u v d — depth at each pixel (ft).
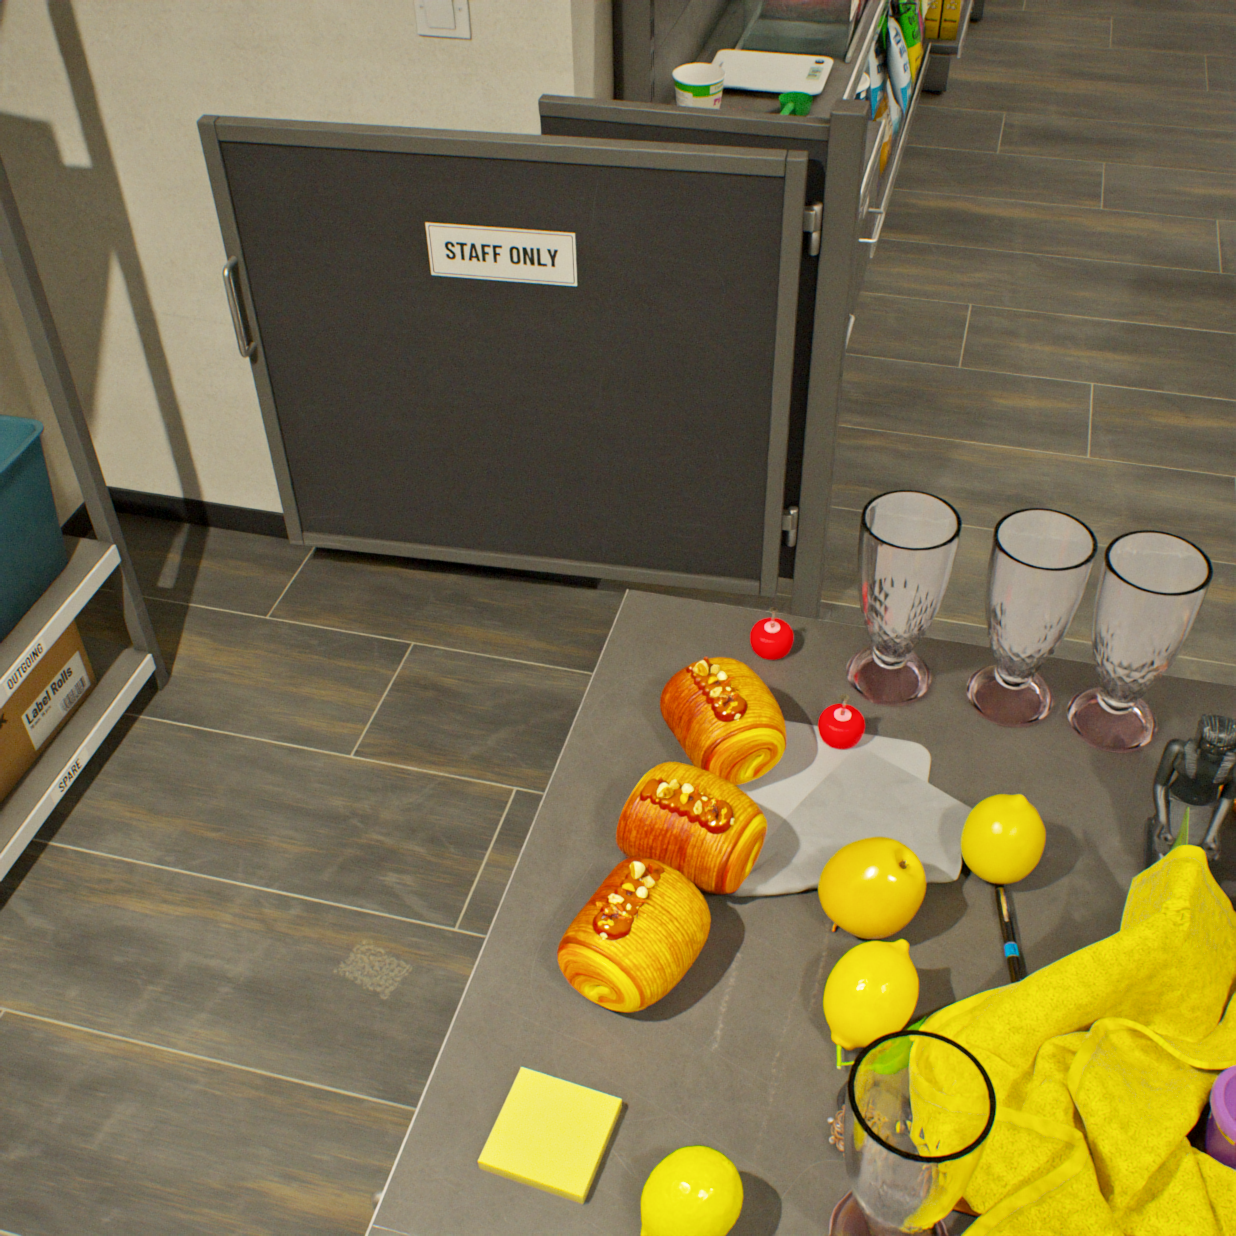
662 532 8.511
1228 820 3.917
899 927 3.559
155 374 9.167
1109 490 10.002
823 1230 3.105
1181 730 4.167
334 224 7.557
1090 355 11.290
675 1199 2.965
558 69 7.143
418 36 7.221
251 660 8.920
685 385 7.800
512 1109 3.295
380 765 8.246
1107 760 4.088
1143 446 10.377
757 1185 3.183
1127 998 3.327
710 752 3.885
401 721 8.502
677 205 7.113
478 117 7.425
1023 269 12.319
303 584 9.447
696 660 4.429
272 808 8.025
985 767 4.078
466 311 7.756
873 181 10.834
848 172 6.976
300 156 7.333
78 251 8.679
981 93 15.090
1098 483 10.064
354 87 7.496
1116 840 3.874
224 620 9.202
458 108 7.421
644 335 7.642
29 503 7.332
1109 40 16.096
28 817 7.590
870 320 11.754
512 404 8.105
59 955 7.330
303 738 8.418
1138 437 10.461
